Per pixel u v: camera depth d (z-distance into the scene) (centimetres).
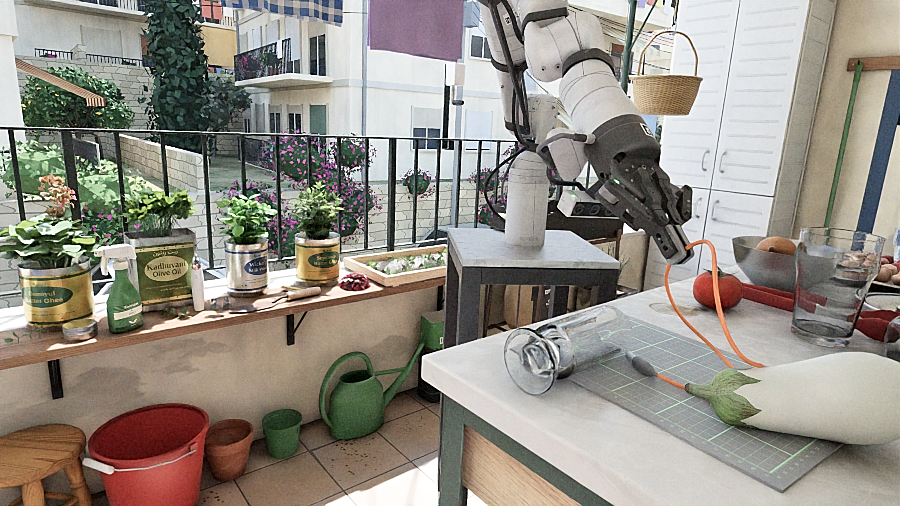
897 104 111.2
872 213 116.5
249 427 169.7
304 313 172.4
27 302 131.8
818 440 45.6
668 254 53.8
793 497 38.6
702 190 293.3
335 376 200.7
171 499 141.7
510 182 117.6
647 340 66.1
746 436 45.8
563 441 44.4
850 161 269.6
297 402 192.6
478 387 52.8
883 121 113.3
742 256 91.6
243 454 163.9
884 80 255.7
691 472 40.9
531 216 116.3
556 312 140.7
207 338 167.4
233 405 177.4
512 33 96.0
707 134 287.7
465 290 106.4
